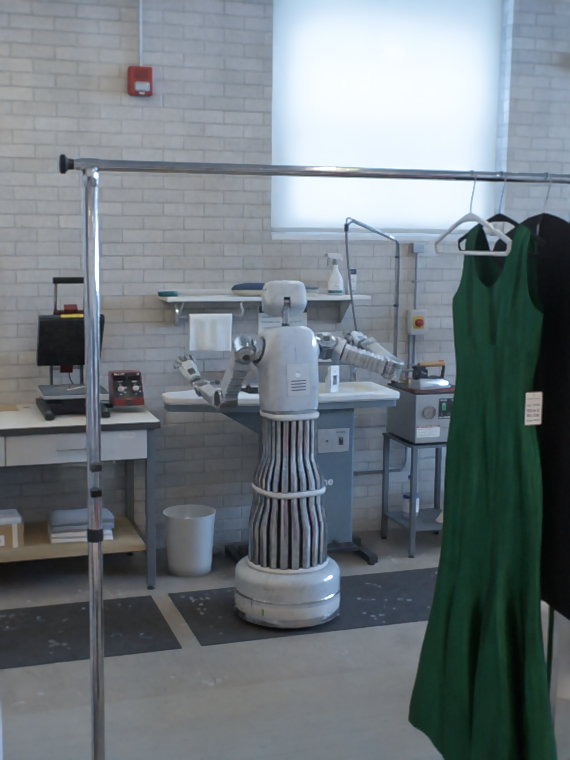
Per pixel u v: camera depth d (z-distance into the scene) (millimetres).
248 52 5524
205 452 5759
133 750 3544
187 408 5183
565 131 6168
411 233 6103
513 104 6040
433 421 5583
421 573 5379
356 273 5785
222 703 3900
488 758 2631
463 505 2755
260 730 3695
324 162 5787
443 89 5944
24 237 5304
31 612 4775
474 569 2744
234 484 5838
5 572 5333
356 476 6062
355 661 4292
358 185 5867
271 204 5727
